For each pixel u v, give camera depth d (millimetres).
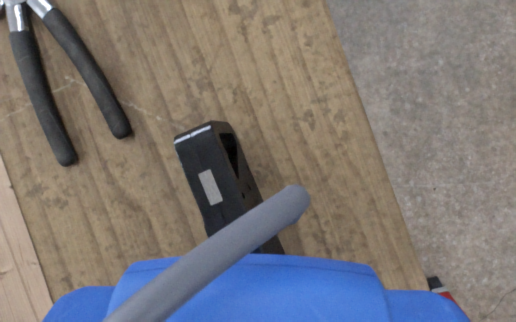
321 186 293
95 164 319
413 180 1109
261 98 296
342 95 287
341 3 1116
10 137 329
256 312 90
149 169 312
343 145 289
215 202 245
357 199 289
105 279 322
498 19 1058
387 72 1106
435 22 1081
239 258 80
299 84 291
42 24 320
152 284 72
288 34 291
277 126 295
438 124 1092
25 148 327
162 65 306
